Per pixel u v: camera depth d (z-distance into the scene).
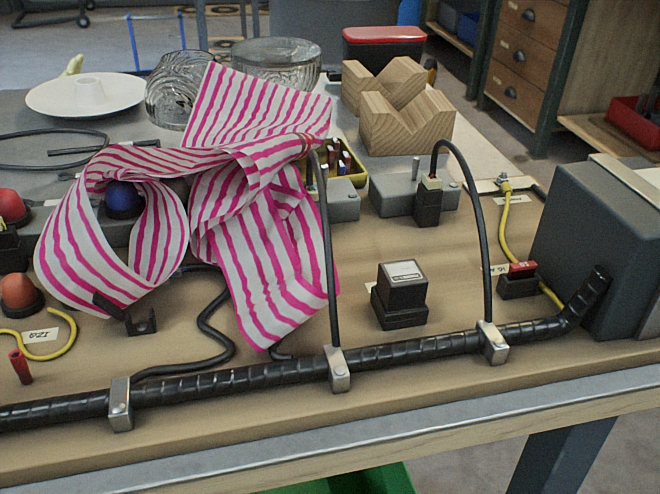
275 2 1.845
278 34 1.894
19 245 0.390
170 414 0.306
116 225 0.414
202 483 0.298
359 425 0.322
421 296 0.355
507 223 0.471
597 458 1.284
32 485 0.287
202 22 2.600
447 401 0.335
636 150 2.124
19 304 0.359
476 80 2.974
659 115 2.192
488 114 2.892
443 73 3.380
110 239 0.420
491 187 0.512
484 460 1.271
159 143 0.593
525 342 0.359
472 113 2.896
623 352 0.355
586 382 0.354
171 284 0.394
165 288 0.390
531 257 0.421
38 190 0.518
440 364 0.342
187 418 0.305
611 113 2.276
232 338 0.354
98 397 0.297
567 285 0.382
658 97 2.304
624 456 1.291
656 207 0.334
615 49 2.327
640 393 0.355
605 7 2.203
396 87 0.675
